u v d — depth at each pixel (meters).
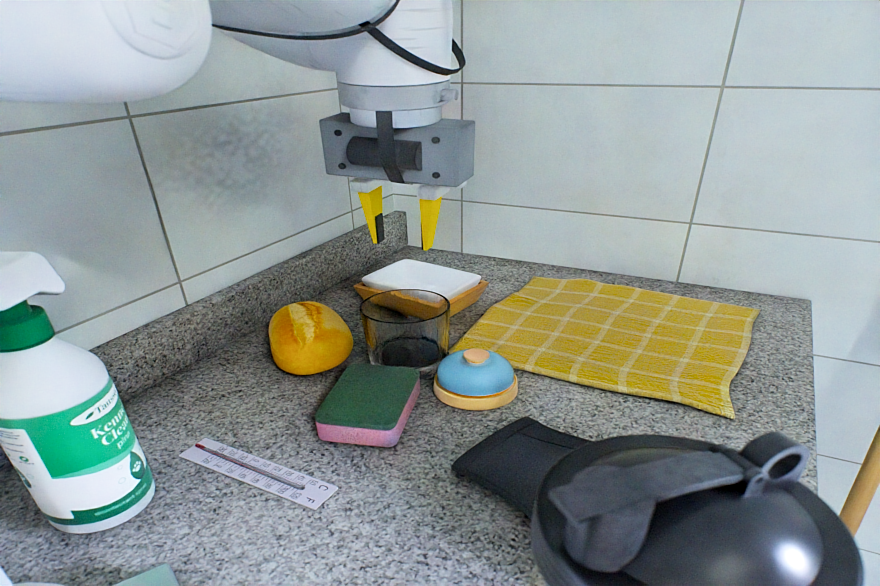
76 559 0.393
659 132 0.722
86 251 0.517
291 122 0.696
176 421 0.532
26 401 0.345
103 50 0.194
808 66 0.626
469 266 0.871
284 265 0.723
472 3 0.736
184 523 0.420
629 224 0.797
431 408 0.543
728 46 0.647
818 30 0.607
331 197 0.798
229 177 0.635
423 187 0.472
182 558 0.392
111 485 0.399
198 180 0.601
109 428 0.386
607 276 0.825
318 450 0.491
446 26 0.403
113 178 0.521
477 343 0.643
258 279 0.683
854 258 0.703
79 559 0.393
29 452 0.364
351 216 0.850
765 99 0.658
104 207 0.521
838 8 0.592
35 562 0.391
